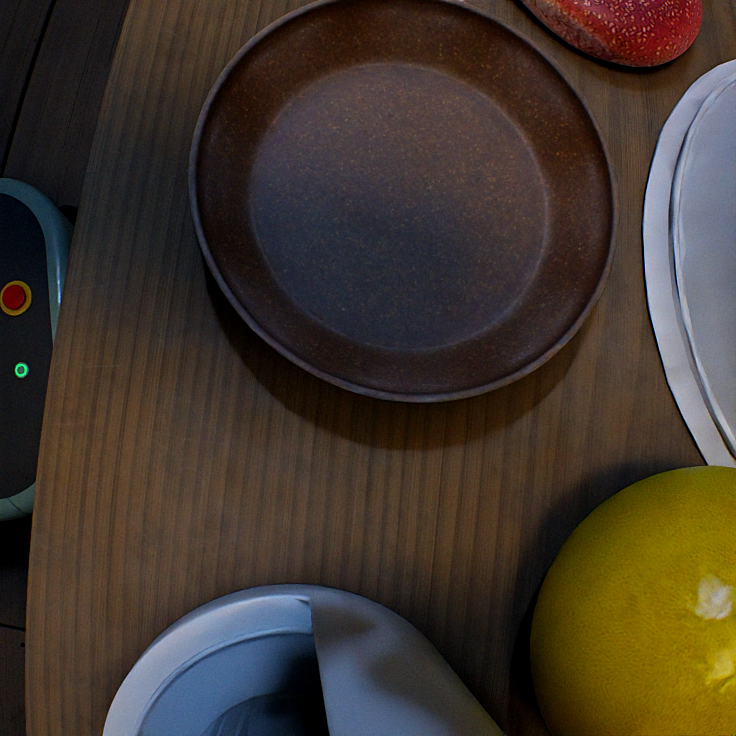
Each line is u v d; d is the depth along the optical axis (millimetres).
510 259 221
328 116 220
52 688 187
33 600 191
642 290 231
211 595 198
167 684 175
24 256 787
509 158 226
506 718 204
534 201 225
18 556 977
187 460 203
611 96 241
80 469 199
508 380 193
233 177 207
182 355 207
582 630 149
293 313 205
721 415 216
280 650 182
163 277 210
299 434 209
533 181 226
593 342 225
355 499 208
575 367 223
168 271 211
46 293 785
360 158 219
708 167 222
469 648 206
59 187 1065
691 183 225
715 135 225
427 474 212
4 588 966
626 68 244
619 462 220
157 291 209
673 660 130
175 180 215
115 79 217
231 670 179
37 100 1081
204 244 187
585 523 180
